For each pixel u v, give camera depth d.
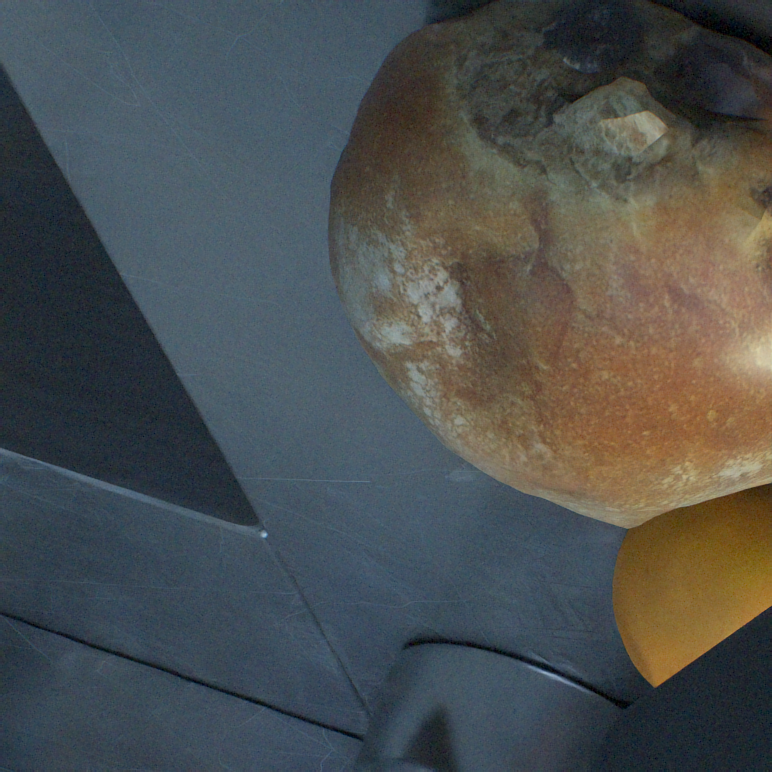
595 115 0.312
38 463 0.657
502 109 0.322
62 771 0.814
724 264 0.315
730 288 0.318
